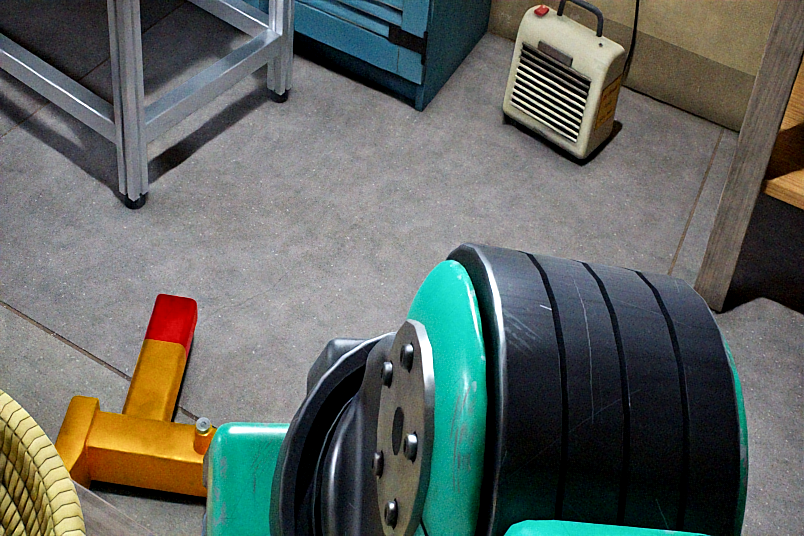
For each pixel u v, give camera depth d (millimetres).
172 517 1432
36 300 1695
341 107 2206
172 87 2185
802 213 2128
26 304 1686
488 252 127
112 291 1731
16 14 2321
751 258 2001
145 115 1844
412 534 124
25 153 1967
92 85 2155
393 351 137
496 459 113
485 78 2360
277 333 1706
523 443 113
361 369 199
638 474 116
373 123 2177
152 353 1543
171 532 1414
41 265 1755
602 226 2017
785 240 2055
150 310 1709
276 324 1721
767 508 1566
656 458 117
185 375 1617
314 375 239
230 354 1660
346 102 2222
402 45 2149
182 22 2379
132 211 1883
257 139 2088
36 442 474
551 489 114
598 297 124
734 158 1729
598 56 2051
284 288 1785
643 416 117
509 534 110
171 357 1542
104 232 1833
